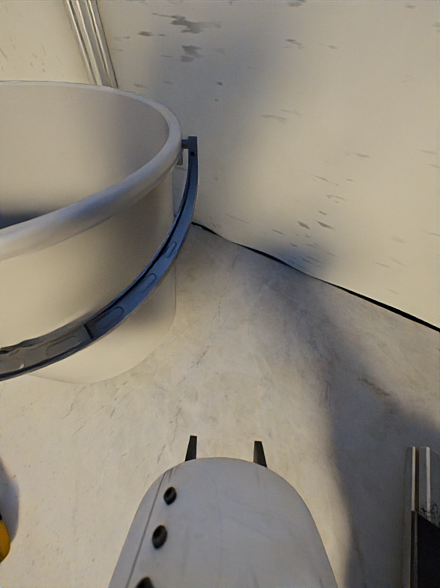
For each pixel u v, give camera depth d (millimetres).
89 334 132
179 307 344
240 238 430
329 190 287
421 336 329
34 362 131
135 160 252
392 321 343
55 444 233
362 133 232
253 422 252
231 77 260
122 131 236
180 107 320
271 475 87
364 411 263
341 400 270
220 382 277
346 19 191
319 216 316
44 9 268
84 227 94
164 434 241
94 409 254
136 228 133
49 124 241
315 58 215
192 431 244
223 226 431
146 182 111
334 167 267
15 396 259
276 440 242
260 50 229
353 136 238
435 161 217
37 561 185
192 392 269
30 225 82
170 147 132
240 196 363
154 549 63
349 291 1418
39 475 217
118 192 100
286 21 207
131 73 329
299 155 281
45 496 208
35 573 181
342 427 252
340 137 246
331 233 321
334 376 287
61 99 227
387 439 247
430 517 189
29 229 81
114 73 346
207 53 262
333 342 317
